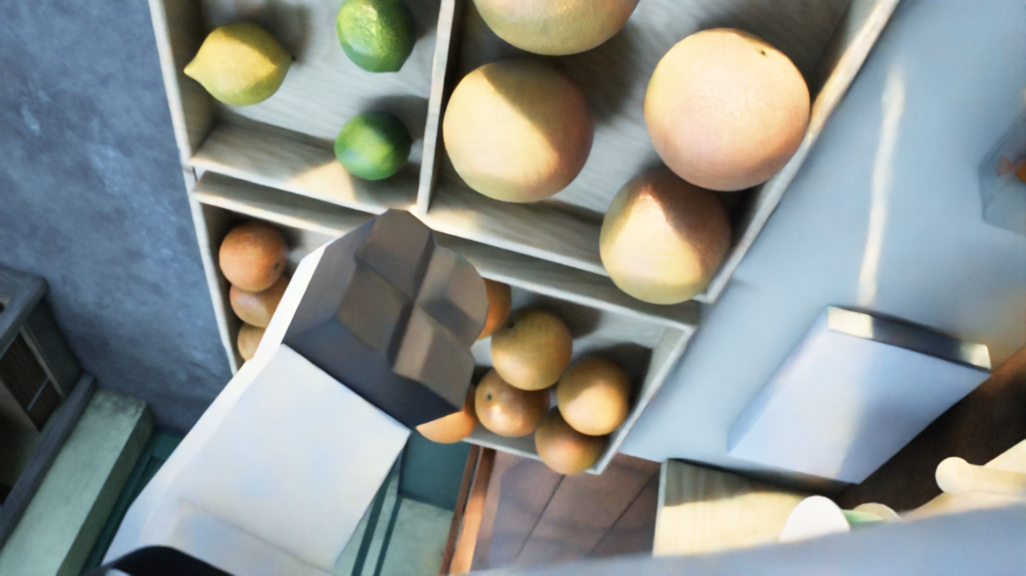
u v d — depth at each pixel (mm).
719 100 381
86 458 2953
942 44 417
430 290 81
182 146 535
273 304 677
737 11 424
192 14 481
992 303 569
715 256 478
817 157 499
